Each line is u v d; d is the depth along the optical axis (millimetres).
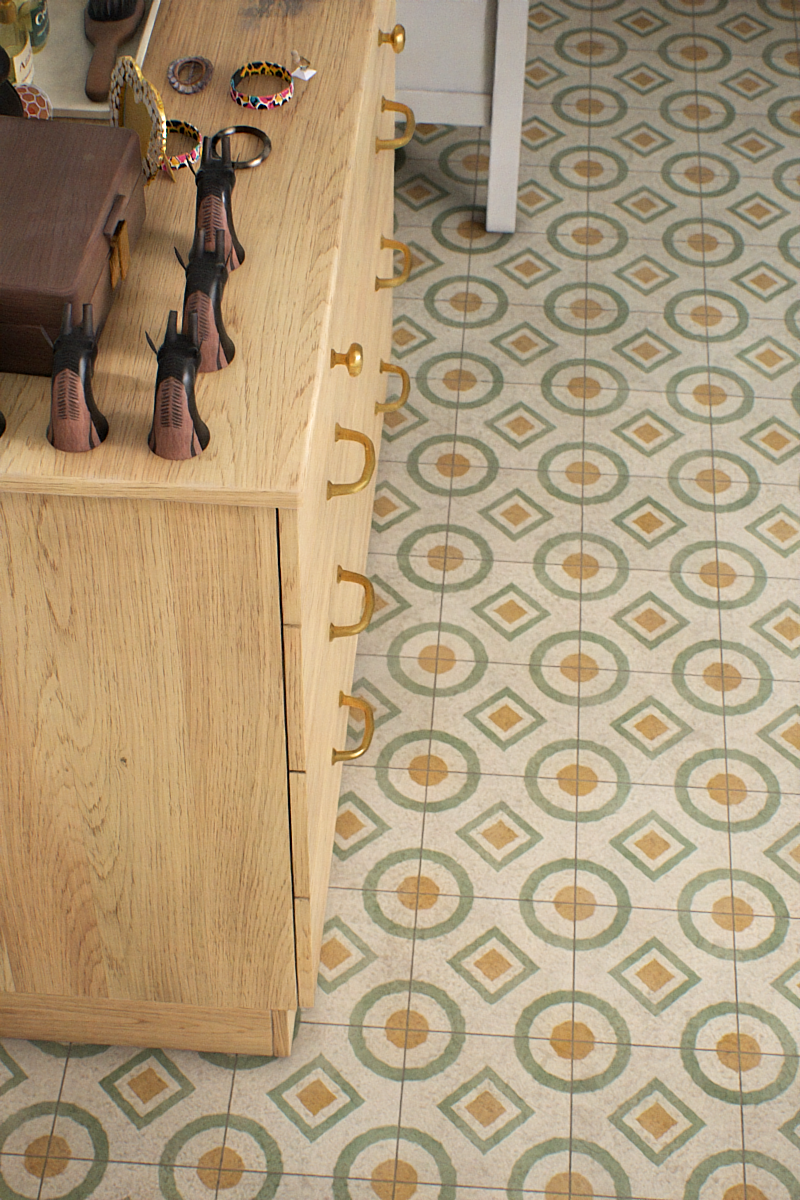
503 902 2660
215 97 2227
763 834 2742
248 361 1930
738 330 3458
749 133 3851
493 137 3493
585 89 3942
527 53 4024
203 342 1898
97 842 2222
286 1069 2489
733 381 3368
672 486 3196
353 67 2272
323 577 2187
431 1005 2554
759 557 3094
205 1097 2461
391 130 2910
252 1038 2475
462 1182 2392
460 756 2824
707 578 3063
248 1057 2499
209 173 1992
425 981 2577
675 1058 2509
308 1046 2511
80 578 1936
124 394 1896
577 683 2917
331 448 2190
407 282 3530
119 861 2244
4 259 1864
